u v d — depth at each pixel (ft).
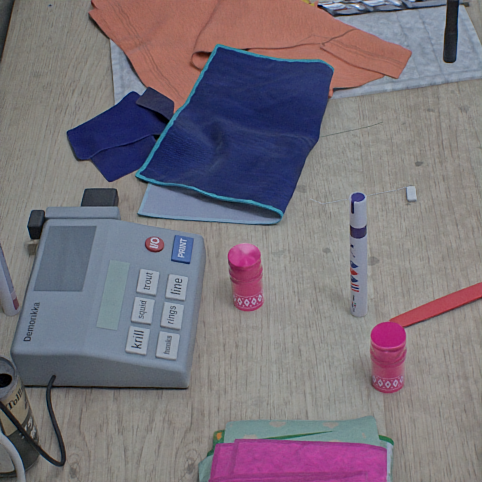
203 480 3.322
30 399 3.628
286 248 3.983
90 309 3.626
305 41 4.624
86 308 3.630
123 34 4.805
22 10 5.000
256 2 4.761
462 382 3.567
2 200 4.228
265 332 3.745
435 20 4.748
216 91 4.479
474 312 3.746
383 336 3.448
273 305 3.818
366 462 3.281
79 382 3.612
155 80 4.593
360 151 4.281
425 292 3.814
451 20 4.429
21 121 4.514
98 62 4.729
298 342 3.710
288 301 3.825
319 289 3.851
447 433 3.449
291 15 4.697
